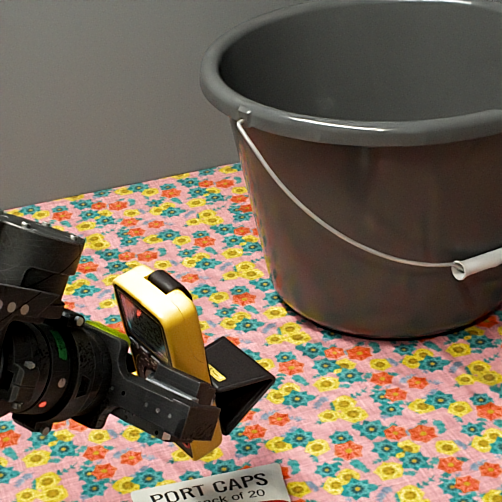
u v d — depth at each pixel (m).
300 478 0.981
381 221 1.044
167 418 0.757
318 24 1.255
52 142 1.414
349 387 1.085
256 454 1.011
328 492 0.964
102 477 0.997
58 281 0.723
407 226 1.045
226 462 1.004
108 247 1.337
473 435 1.015
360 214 1.044
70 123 1.411
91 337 0.787
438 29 1.254
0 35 1.340
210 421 0.769
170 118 1.450
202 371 0.849
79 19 1.361
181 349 0.824
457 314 1.118
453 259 1.075
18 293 0.692
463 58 1.250
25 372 0.707
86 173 1.445
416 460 0.992
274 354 1.137
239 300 1.224
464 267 1.058
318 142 0.990
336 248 1.076
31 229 0.707
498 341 1.133
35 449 1.034
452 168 1.014
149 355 0.860
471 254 1.080
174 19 1.398
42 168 1.424
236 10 1.418
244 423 1.049
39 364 0.733
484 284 1.114
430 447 1.005
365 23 1.266
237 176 1.472
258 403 1.072
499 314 1.173
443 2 1.244
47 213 1.418
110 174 1.456
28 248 0.704
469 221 1.055
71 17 1.357
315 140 0.990
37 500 0.977
